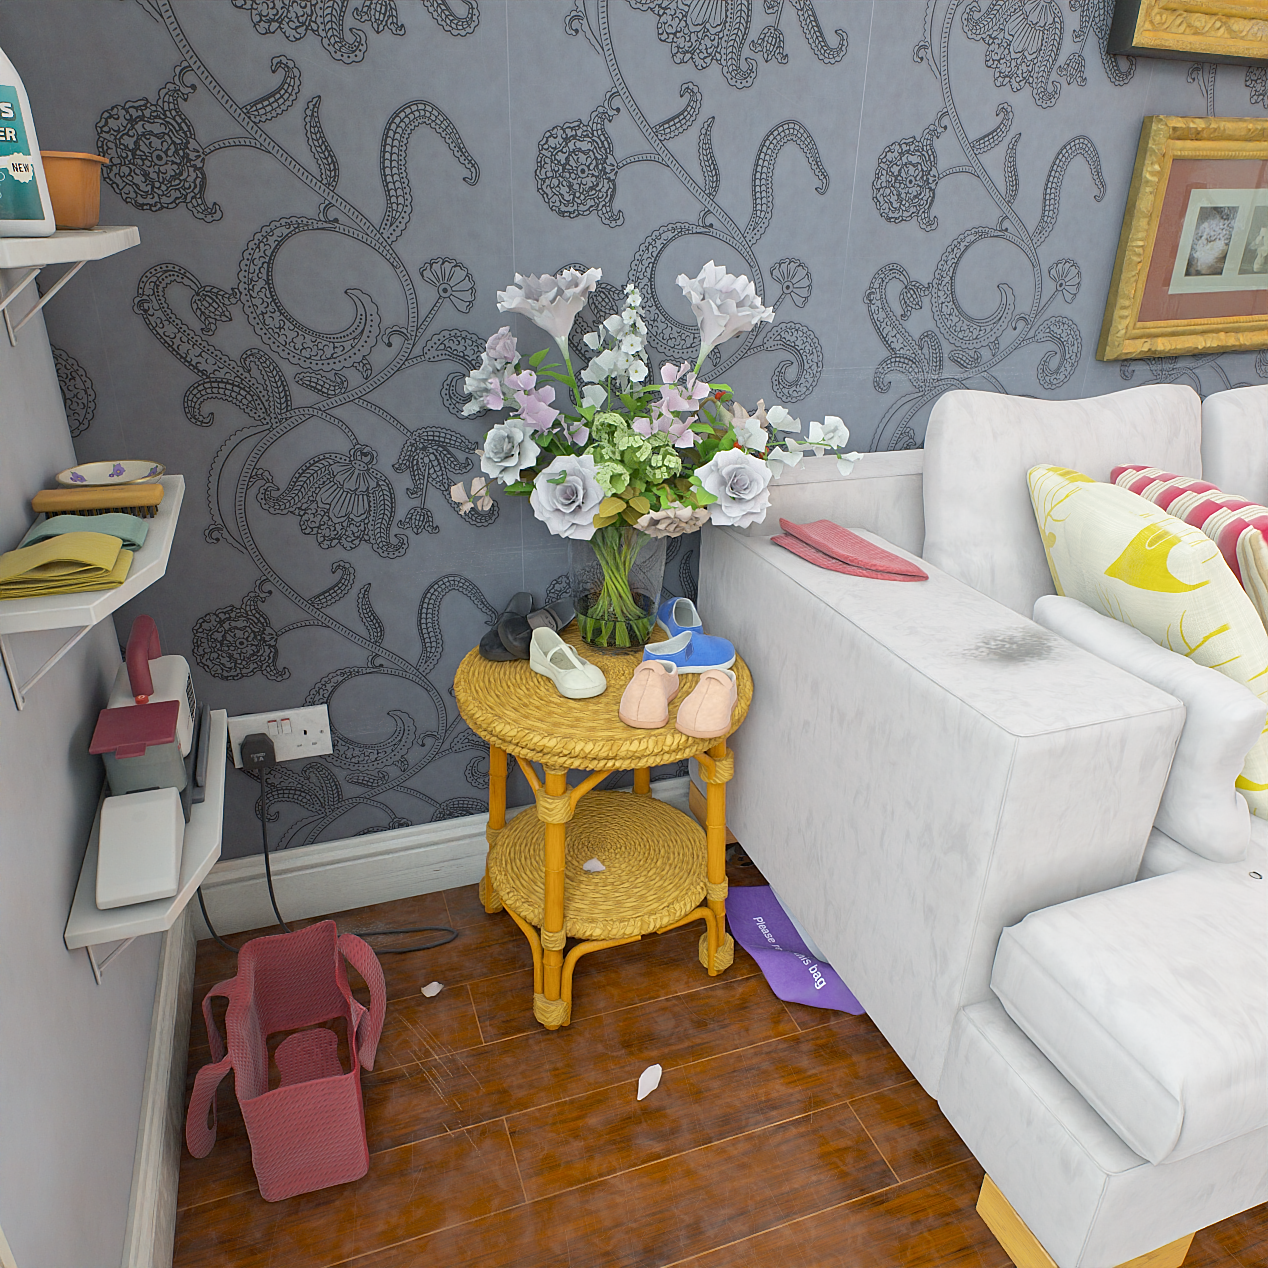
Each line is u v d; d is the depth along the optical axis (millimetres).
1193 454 1490
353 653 1464
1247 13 1495
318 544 1378
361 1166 1168
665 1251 1106
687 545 1585
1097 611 1194
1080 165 1545
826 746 1225
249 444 1291
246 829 1524
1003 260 1568
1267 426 1533
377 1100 1285
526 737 1196
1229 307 1753
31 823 853
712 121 1324
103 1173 929
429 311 1300
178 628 1359
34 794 872
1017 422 1364
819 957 1537
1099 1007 872
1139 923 930
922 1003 1094
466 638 1518
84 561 804
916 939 1088
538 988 1384
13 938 769
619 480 1203
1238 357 1827
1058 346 1675
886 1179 1193
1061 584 1291
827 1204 1162
